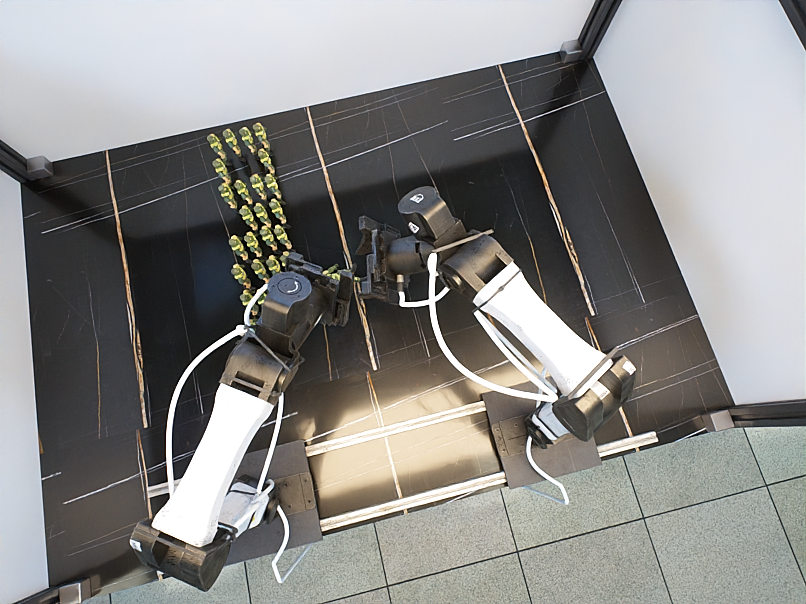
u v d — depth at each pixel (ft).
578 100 4.333
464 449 3.622
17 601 3.109
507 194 4.117
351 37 3.722
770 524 5.781
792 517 5.799
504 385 3.734
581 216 4.066
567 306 3.882
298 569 5.681
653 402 3.700
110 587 3.408
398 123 4.283
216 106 4.059
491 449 3.621
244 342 2.293
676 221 3.855
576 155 4.202
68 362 3.787
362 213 4.079
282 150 4.223
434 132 4.261
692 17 3.219
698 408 3.688
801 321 2.956
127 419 3.682
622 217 4.063
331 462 3.603
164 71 3.595
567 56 4.345
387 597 5.608
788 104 2.708
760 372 3.372
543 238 4.021
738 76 2.981
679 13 3.320
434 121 4.287
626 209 4.080
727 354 3.648
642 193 4.115
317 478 3.576
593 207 4.085
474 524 5.792
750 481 5.897
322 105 4.329
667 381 3.737
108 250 4.008
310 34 3.602
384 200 4.107
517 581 5.643
